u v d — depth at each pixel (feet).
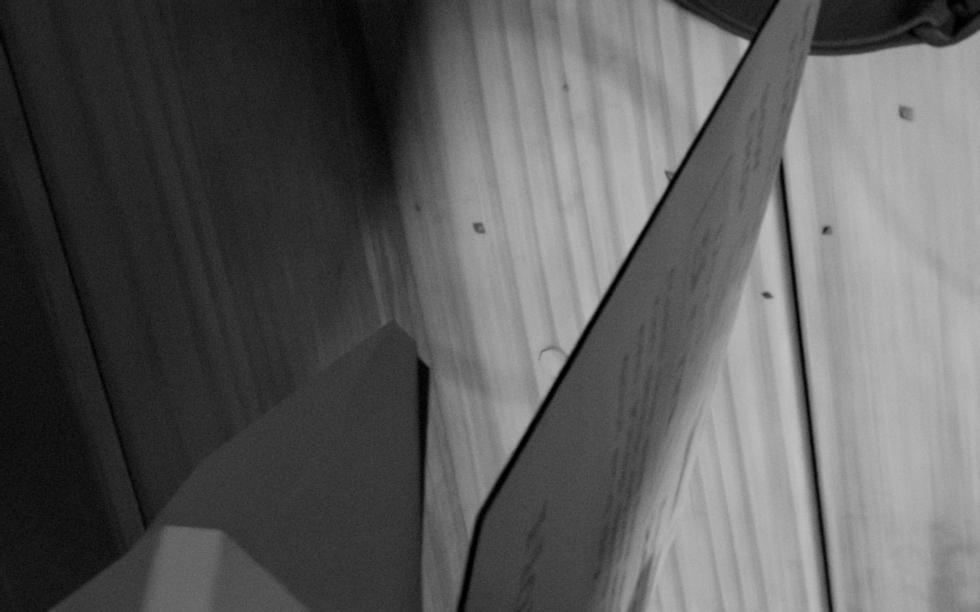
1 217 1.211
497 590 0.296
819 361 1.517
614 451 0.364
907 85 1.379
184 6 1.337
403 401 0.355
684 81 1.452
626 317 0.350
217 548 0.242
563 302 1.593
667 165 1.492
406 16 1.528
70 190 1.242
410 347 0.377
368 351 0.364
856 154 1.421
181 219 1.348
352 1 1.531
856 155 1.421
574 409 0.321
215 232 1.384
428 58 1.538
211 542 0.243
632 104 1.480
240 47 1.399
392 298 1.612
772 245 1.488
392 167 1.602
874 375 1.502
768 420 1.563
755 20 1.312
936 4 1.263
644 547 0.454
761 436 1.573
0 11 1.182
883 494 1.550
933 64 1.363
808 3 0.532
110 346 1.286
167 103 1.326
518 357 1.640
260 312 1.440
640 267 0.354
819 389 1.529
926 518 1.543
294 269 1.478
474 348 1.655
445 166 1.579
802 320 1.508
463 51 1.521
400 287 1.623
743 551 1.636
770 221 1.479
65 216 1.243
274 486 0.311
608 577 0.395
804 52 0.547
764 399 1.555
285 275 1.467
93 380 1.273
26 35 1.197
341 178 1.531
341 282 1.539
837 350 1.505
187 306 1.360
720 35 1.422
